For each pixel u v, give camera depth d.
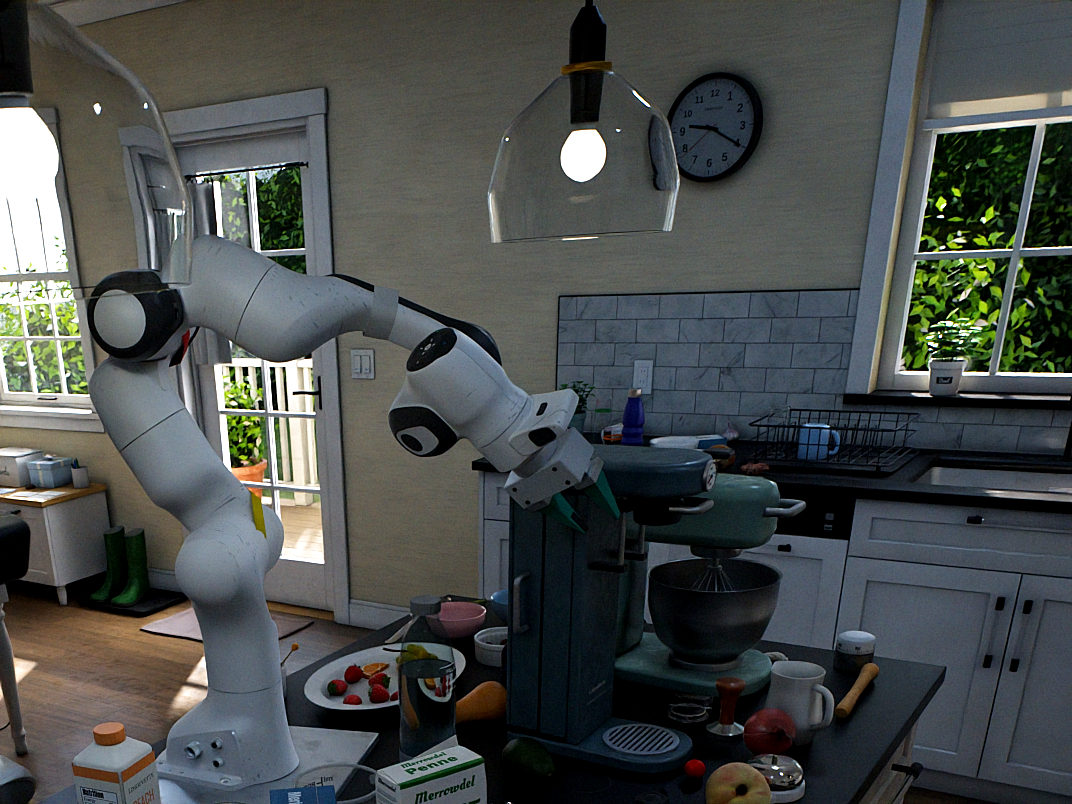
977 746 3.301
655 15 3.593
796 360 3.733
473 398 1.352
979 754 3.306
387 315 1.454
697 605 1.848
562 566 1.613
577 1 3.711
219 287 1.407
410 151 4.249
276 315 1.407
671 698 1.887
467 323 1.447
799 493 3.299
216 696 1.666
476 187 4.153
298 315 1.411
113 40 4.843
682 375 3.970
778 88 3.472
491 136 4.048
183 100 4.752
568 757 1.730
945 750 3.365
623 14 3.646
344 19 4.202
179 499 1.554
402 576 5.040
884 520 3.219
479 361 1.343
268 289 1.402
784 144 3.521
